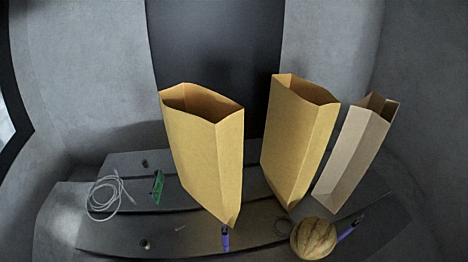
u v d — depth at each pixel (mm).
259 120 941
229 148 218
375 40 794
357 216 356
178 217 380
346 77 914
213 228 361
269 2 610
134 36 604
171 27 602
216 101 251
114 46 602
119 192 414
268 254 308
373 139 258
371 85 952
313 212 385
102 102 724
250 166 552
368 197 398
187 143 230
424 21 422
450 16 217
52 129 687
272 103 330
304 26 710
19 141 412
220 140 196
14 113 380
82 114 726
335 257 281
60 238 336
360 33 760
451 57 317
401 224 298
